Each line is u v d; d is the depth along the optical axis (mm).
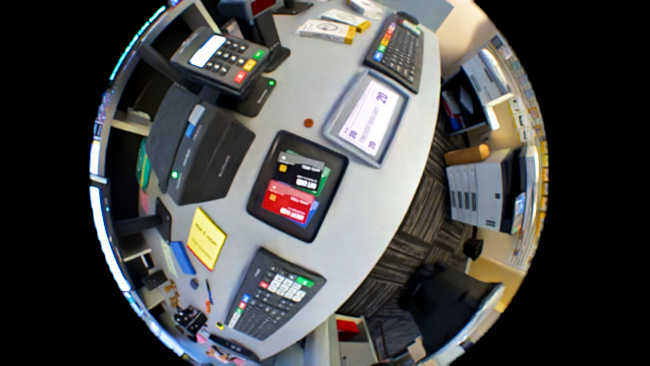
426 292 878
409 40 255
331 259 251
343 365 356
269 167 254
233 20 254
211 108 126
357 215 254
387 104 256
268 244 253
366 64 258
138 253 156
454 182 1041
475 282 460
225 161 197
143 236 248
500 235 576
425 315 620
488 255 712
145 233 251
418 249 1173
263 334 222
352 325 979
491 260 611
